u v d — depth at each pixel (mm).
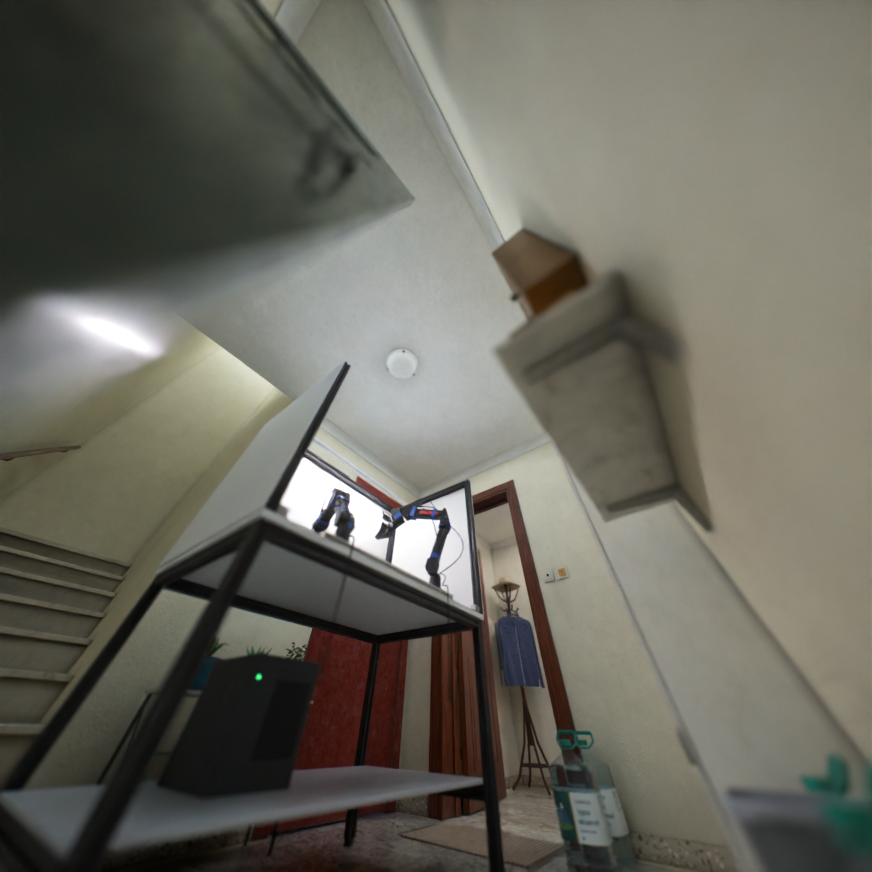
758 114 165
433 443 3001
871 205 141
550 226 668
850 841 299
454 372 2402
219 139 218
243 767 781
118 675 1180
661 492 836
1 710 1237
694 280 293
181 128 188
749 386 299
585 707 1553
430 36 784
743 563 641
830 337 193
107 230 111
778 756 626
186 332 2860
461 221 1690
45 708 1318
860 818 301
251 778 784
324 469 2117
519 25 347
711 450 478
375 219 548
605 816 1133
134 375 2634
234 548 868
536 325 511
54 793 718
